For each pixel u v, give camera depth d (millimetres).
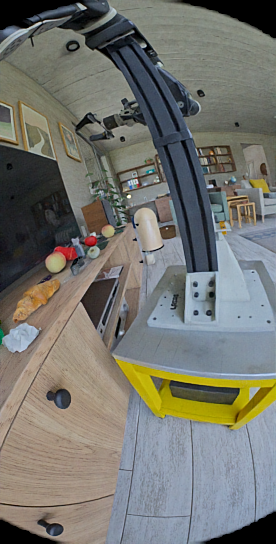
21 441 85
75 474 106
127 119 359
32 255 533
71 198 1483
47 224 651
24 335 205
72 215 904
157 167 4378
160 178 4304
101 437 227
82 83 1006
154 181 4494
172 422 405
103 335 471
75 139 1768
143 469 247
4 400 105
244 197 2237
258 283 277
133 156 4281
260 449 158
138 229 2263
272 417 238
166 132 176
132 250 1142
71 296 323
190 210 229
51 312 282
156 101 148
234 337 206
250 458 148
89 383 278
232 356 179
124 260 1056
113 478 164
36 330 232
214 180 4054
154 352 240
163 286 422
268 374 126
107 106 1794
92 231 1337
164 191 4715
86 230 1725
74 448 149
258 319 202
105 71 855
